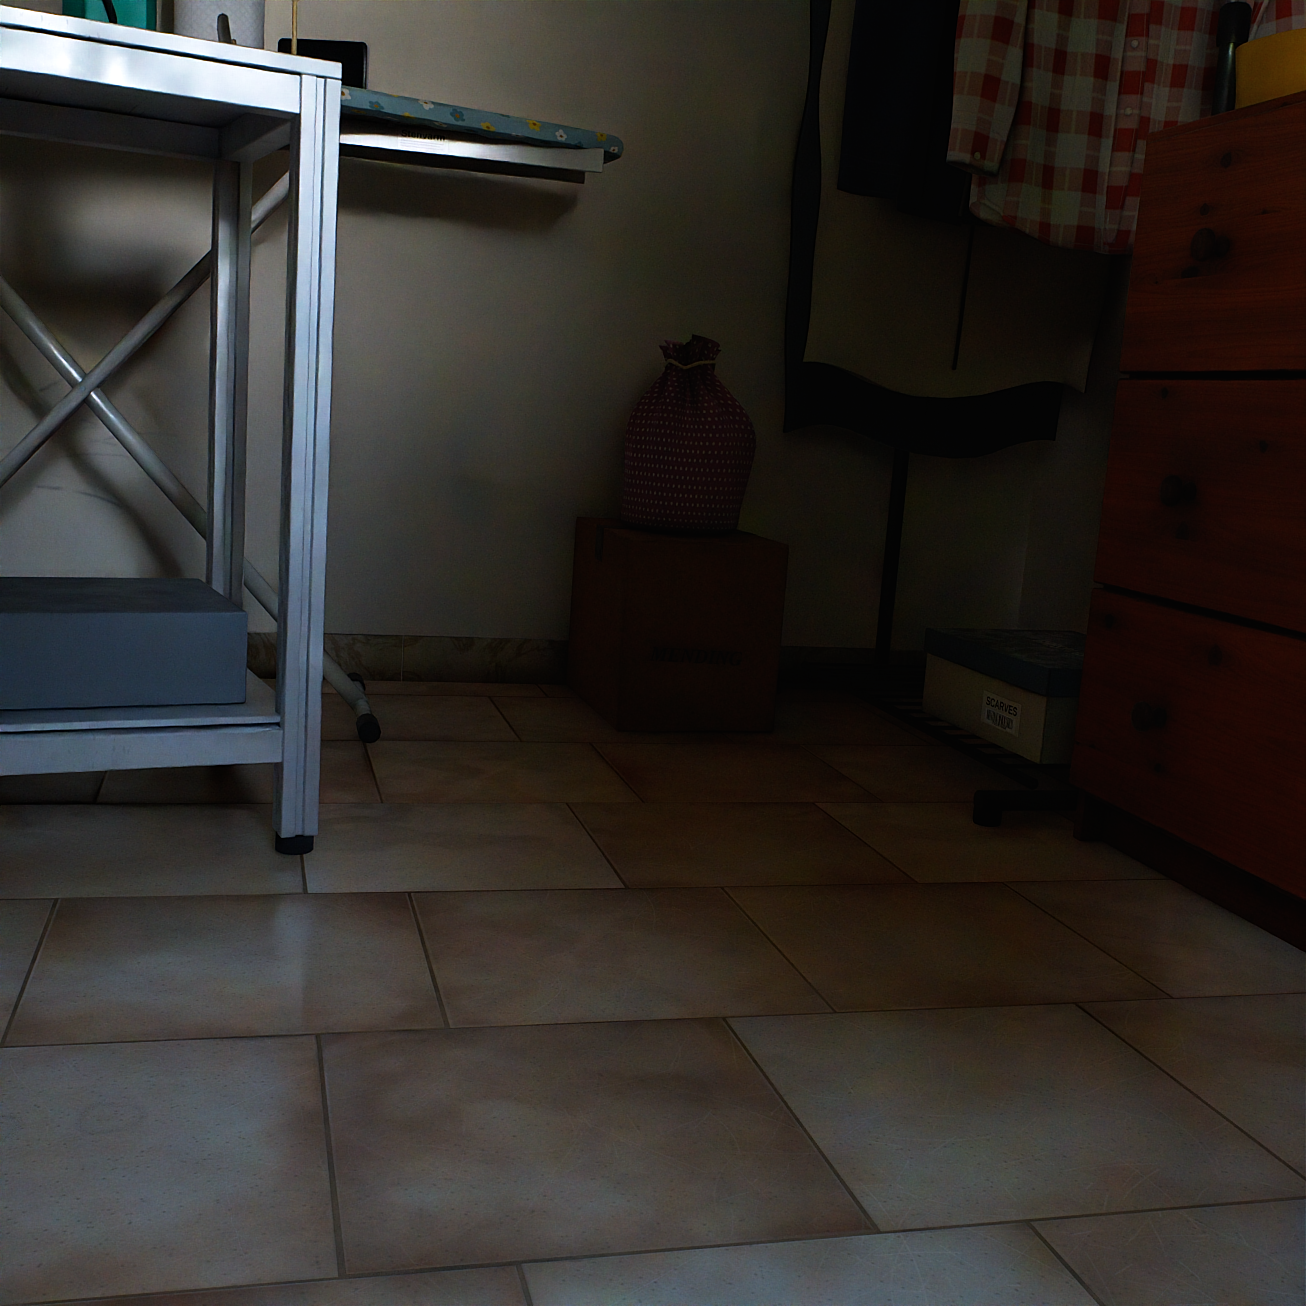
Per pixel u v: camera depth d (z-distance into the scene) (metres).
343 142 2.058
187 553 2.448
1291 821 1.449
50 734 1.462
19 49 1.328
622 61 2.478
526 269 2.501
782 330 2.633
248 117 1.652
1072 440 2.682
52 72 1.343
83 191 2.309
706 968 1.346
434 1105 1.052
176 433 2.409
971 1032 1.246
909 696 2.406
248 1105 1.033
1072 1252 0.921
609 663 2.335
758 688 2.341
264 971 1.269
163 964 1.268
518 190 2.474
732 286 2.596
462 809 1.804
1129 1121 1.103
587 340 2.549
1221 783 1.555
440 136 2.088
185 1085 1.055
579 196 2.501
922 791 2.053
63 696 1.520
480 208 2.464
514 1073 1.110
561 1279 0.854
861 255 2.397
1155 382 1.685
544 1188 0.952
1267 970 1.443
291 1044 1.132
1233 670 1.540
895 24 2.258
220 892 1.454
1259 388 1.510
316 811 1.584
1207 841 1.575
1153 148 1.699
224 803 1.762
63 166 2.295
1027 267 2.474
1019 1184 0.999
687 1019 1.231
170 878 1.484
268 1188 0.928
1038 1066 1.188
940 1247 0.916
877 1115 1.084
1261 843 1.491
